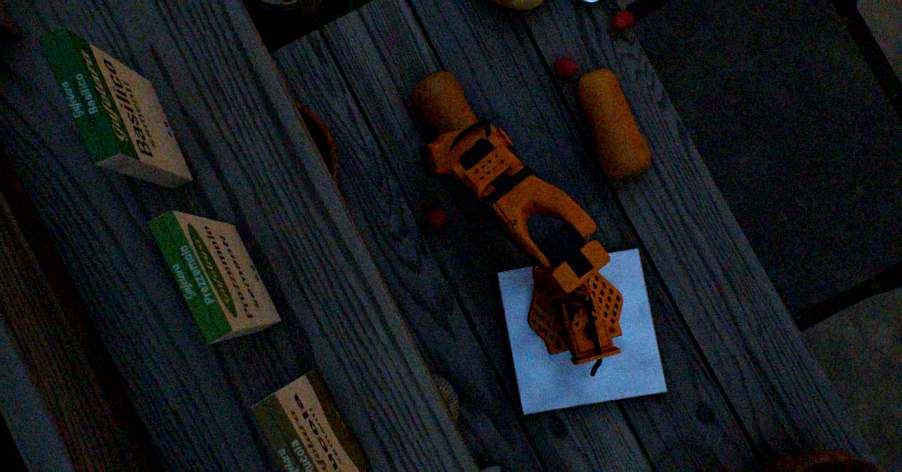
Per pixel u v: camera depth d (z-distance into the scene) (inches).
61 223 22.10
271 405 17.12
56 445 15.93
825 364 69.78
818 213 70.45
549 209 28.64
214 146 22.09
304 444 17.09
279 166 22.00
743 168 70.87
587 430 37.26
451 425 21.45
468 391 37.54
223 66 22.20
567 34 38.32
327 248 21.83
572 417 37.31
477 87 38.33
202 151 22.09
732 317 37.33
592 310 34.50
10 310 16.51
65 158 22.20
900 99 70.83
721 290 37.41
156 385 21.77
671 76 71.53
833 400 36.99
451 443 21.42
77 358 17.96
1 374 16.04
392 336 21.63
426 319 37.79
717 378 37.22
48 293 18.20
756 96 71.19
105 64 19.18
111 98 18.52
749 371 37.17
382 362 21.60
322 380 21.63
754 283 37.38
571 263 27.53
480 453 37.36
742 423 37.10
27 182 22.19
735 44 71.51
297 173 21.97
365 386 21.58
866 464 32.71
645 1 72.04
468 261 37.88
